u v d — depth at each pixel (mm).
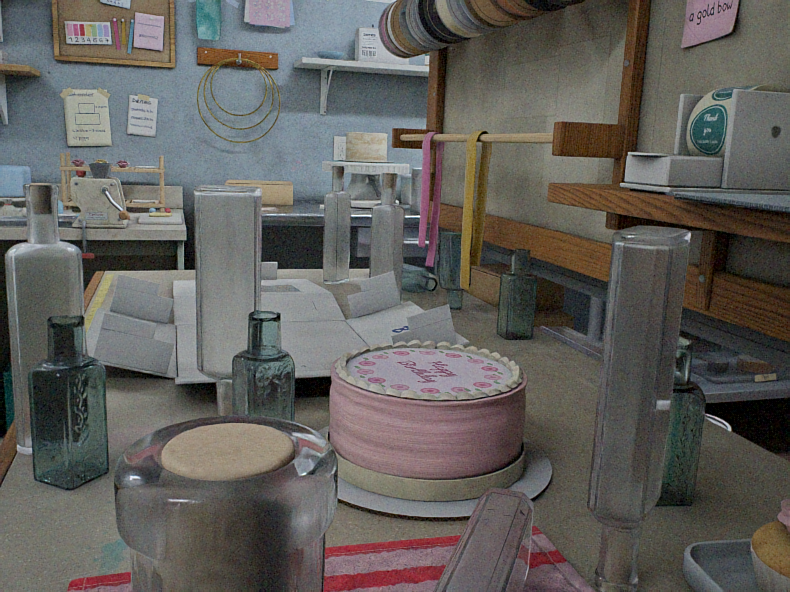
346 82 2966
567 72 996
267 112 2902
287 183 2709
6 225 2112
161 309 983
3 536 467
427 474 527
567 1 824
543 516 521
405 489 528
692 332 805
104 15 2666
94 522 489
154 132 2798
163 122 2802
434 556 456
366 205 2653
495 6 916
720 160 585
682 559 472
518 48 1134
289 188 2688
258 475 79
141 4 2693
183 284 1245
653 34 818
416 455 525
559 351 955
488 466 540
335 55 2776
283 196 2691
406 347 656
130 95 2748
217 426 90
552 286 1377
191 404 712
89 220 2159
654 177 588
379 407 528
